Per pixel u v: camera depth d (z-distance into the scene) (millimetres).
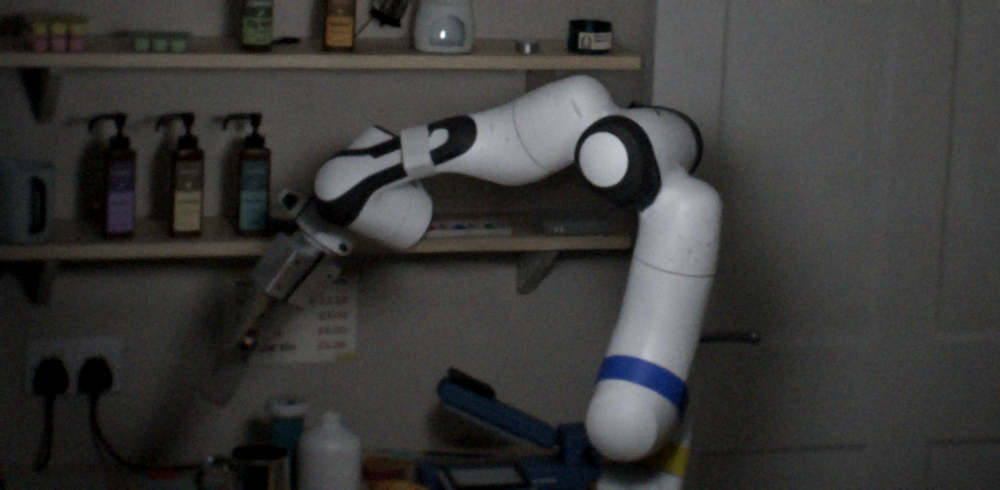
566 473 3847
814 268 4064
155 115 3852
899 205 4093
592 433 3177
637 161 3157
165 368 3912
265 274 3476
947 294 4150
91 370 3843
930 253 4123
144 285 3884
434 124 3319
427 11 3803
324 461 3642
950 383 4168
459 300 4044
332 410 4004
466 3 3811
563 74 3877
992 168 4137
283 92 3908
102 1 3804
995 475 4219
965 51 4098
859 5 4024
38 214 3649
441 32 3885
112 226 3704
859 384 4116
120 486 3779
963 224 4137
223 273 3919
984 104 4117
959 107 4109
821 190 4048
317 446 3644
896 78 4060
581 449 3849
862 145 4060
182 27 3846
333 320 3981
